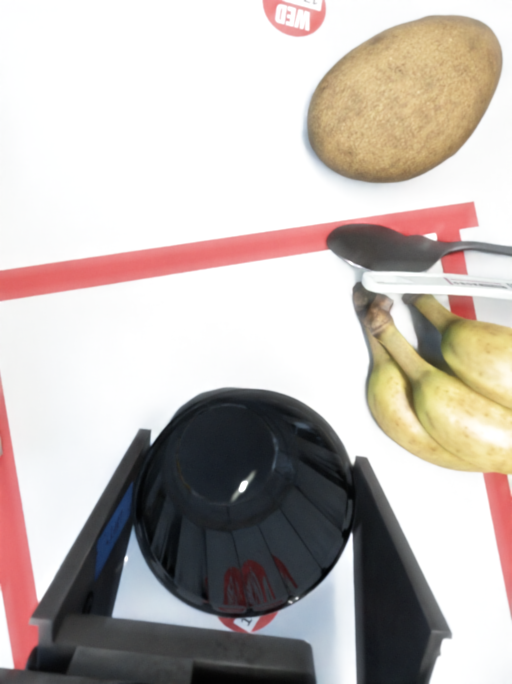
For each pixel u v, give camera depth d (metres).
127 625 0.089
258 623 0.231
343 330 0.246
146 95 0.233
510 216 0.265
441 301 0.256
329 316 0.245
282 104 0.245
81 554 0.099
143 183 0.231
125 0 0.234
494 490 0.256
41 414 0.219
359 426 0.245
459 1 0.266
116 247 0.228
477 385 0.183
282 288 0.241
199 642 0.088
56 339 0.221
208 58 0.240
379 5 0.257
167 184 0.233
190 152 0.236
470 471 0.231
